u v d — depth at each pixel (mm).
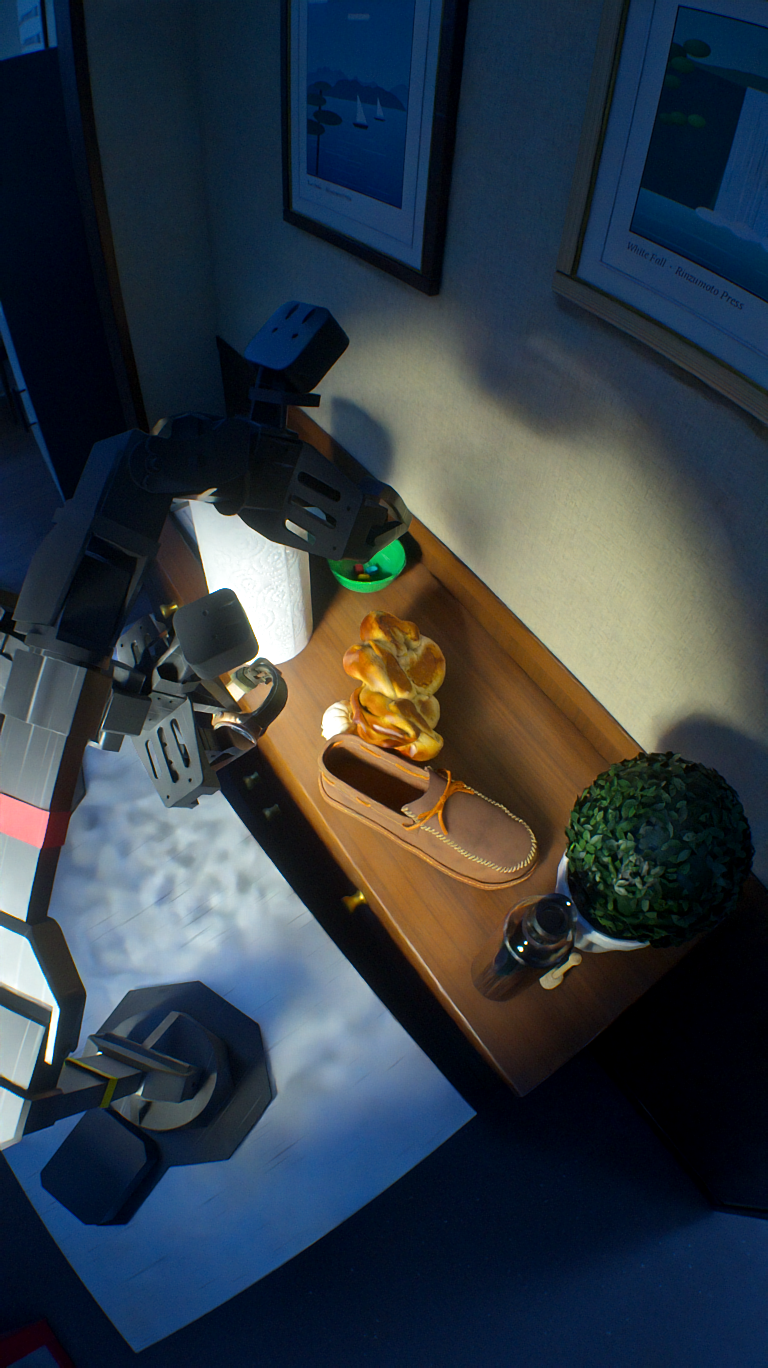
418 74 520
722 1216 1142
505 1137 1265
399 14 481
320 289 913
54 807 302
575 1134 1268
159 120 900
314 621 968
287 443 377
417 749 774
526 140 490
